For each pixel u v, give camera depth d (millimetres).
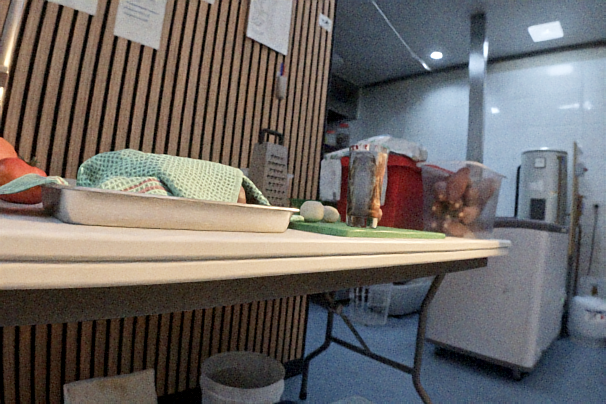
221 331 1316
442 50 3458
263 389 986
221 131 1283
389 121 4332
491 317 1738
